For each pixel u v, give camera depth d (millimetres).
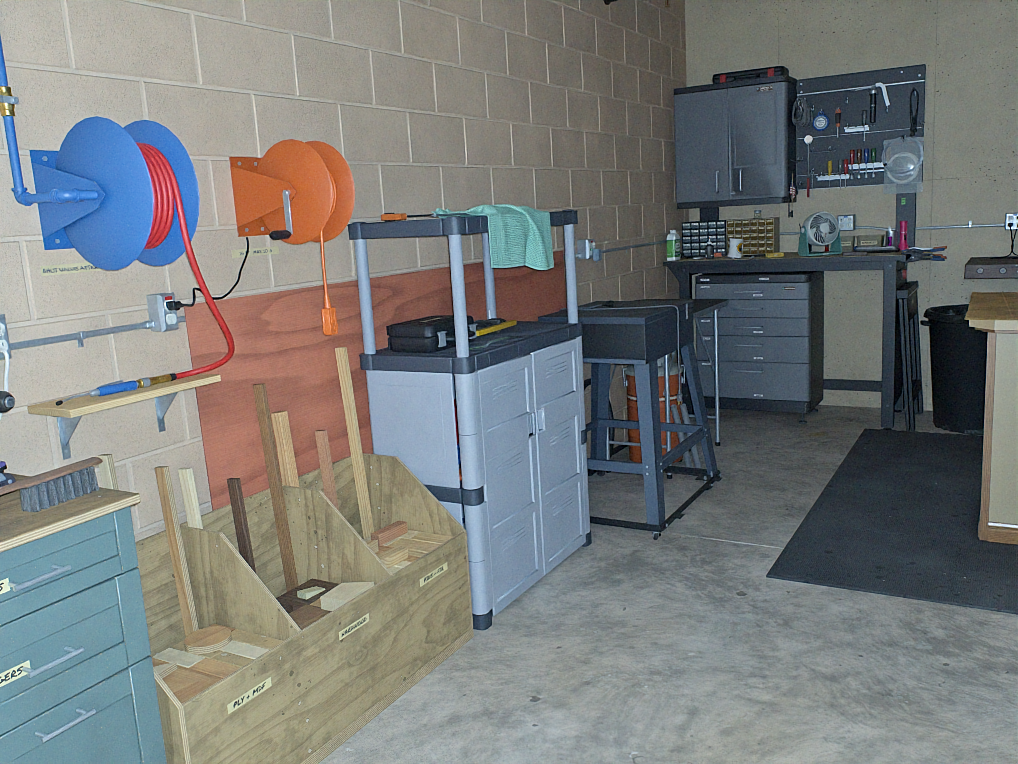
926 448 4960
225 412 2687
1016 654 2751
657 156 5797
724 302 5074
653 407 3820
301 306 2959
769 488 4465
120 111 2372
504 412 3187
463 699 2683
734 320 5748
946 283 5655
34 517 1725
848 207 5856
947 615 3029
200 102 2598
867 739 2368
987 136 5394
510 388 3213
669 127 5967
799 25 5796
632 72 5379
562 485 3602
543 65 4402
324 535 2770
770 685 2659
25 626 1664
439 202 3673
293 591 2727
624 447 5334
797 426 5638
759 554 3644
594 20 4888
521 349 3260
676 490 4521
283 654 2270
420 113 3538
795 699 2577
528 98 4285
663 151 5889
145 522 2493
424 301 3563
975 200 5489
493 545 3143
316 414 3032
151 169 2072
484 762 2368
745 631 3001
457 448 3261
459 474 3179
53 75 2206
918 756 2285
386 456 3104
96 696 1800
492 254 3039
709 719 2503
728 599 3249
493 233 3045
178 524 2451
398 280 3413
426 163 3590
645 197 5645
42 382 2214
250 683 2175
